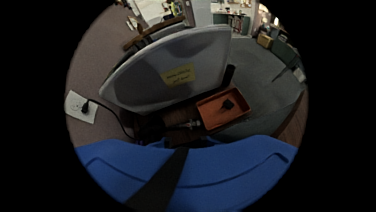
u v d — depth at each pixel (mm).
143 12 1303
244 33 1597
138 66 93
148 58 89
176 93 191
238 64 1028
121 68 84
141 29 113
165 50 88
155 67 107
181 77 146
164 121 235
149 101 184
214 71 156
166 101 211
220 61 132
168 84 152
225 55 119
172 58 103
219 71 159
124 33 292
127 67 86
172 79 143
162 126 202
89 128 80
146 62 93
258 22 844
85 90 86
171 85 158
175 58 105
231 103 186
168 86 158
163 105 226
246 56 1082
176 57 103
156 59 95
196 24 1222
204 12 929
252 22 999
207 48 100
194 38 81
